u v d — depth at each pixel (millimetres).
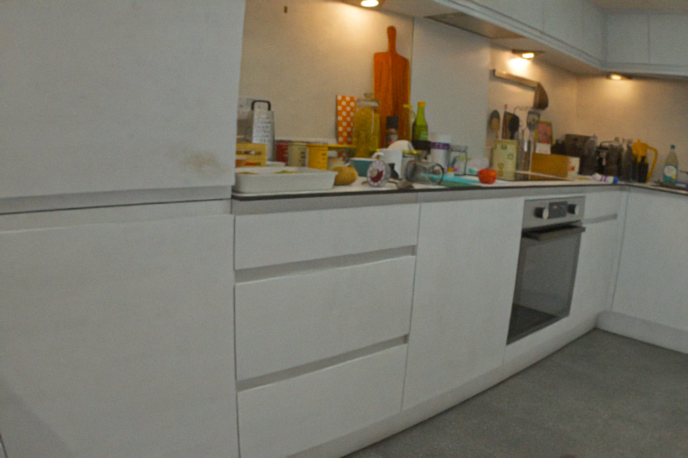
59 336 922
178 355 1112
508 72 2860
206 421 1184
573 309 2446
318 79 2027
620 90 3198
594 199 2397
